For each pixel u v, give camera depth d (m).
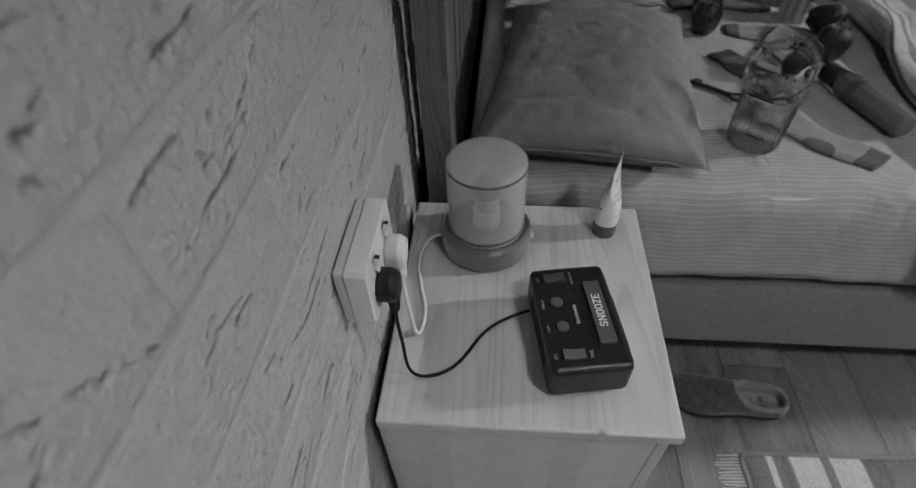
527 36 1.121
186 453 0.271
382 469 0.762
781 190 0.937
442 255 0.834
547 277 0.712
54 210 0.186
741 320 1.188
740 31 1.343
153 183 0.238
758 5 1.449
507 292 0.781
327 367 0.495
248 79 0.321
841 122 1.072
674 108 0.935
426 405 0.658
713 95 1.149
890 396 1.272
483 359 0.703
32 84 0.175
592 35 1.088
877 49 1.284
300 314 0.422
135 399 0.231
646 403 0.656
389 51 0.705
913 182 0.932
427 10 0.712
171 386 0.257
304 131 0.414
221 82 0.291
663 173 0.958
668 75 0.978
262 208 0.348
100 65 0.204
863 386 1.291
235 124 0.308
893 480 1.129
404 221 0.860
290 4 0.382
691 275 1.119
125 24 0.217
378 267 0.524
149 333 0.239
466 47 1.270
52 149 0.184
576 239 0.854
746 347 1.371
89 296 0.203
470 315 0.753
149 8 0.231
